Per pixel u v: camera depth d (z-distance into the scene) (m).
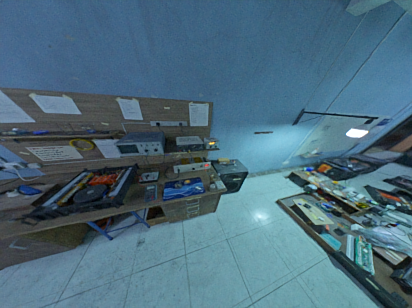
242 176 1.613
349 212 1.584
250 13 0.801
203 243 1.206
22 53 0.640
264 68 1.079
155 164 1.447
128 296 0.854
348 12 0.972
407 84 1.945
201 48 0.850
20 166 0.999
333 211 1.609
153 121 1.066
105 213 0.798
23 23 0.582
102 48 0.712
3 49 0.615
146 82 0.889
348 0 0.916
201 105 1.123
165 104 1.021
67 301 0.817
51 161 1.063
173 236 1.252
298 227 1.432
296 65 1.150
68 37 0.649
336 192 1.665
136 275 0.958
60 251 1.008
